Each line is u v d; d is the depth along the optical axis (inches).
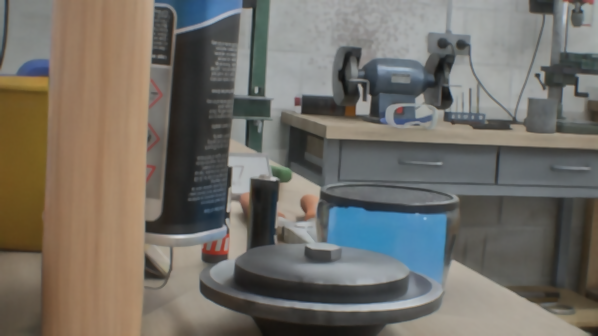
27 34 131.42
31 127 19.67
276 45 139.92
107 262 13.24
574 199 154.48
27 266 18.88
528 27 148.99
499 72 148.68
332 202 18.05
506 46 148.48
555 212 153.93
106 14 12.84
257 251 15.48
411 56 144.99
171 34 15.31
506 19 147.95
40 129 19.71
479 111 148.67
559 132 130.16
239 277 14.72
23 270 18.53
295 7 139.92
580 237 155.63
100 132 13.01
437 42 143.63
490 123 130.96
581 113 152.97
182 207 15.66
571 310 136.92
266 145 141.37
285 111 139.78
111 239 13.23
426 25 144.98
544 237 154.10
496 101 141.46
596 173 130.33
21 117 19.60
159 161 15.54
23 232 20.04
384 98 126.19
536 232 153.57
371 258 15.43
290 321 13.54
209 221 16.31
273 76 140.39
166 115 15.44
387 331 16.01
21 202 19.92
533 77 150.17
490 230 151.57
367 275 14.28
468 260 151.29
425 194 19.10
